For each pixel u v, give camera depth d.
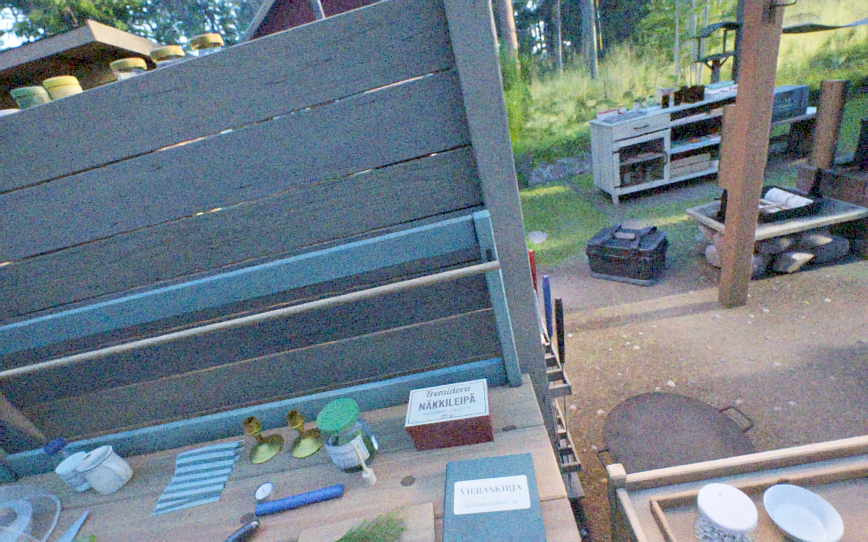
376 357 0.992
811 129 3.863
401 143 0.758
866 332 1.820
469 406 0.744
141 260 0.865
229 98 0.719
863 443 0.711
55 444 0.865
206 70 0.698
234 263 0.881
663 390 1.808
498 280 0.744
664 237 2.566
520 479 0.649
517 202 0.767
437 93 0.718
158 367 1.001
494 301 0.765
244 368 1.005
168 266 0.872
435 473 0.721
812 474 0.680
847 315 1.940
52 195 0.798
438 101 0.725
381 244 0.718
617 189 3.886
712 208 2.622
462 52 0.650
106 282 0.889
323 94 0.717
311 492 0.725
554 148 5.700
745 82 1.715
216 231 0.836
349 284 0.897
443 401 0.773
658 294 2.472
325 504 0.719
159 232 0.836
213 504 0.781
